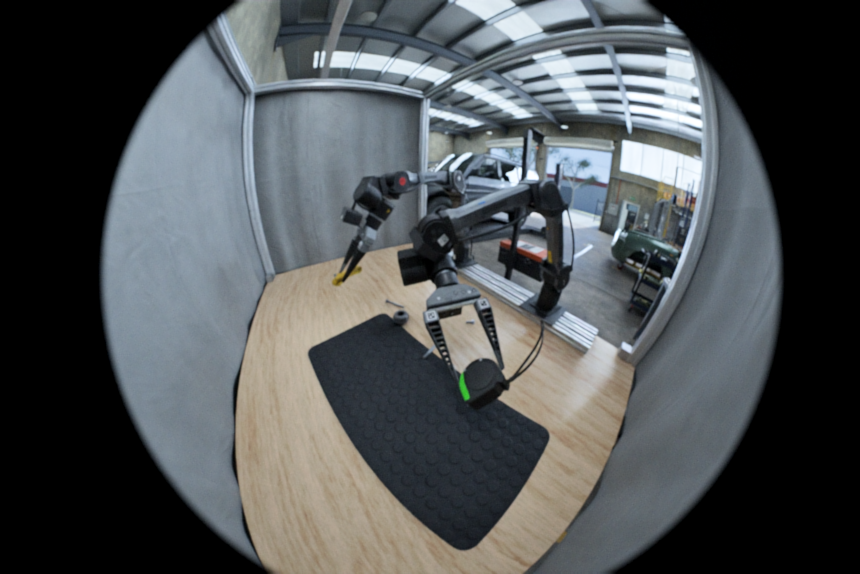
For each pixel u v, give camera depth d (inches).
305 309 22.51
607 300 80.76
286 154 23.64
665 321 10.49
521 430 10.63
